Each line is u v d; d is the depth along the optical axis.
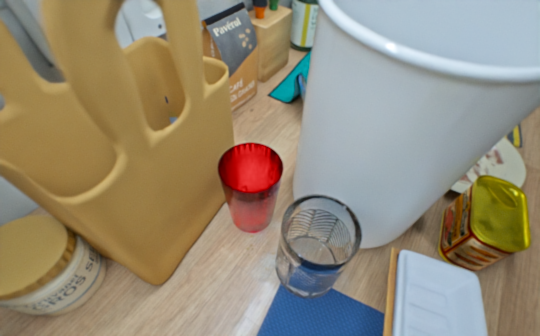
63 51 0.133
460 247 0.344
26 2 0.252
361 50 0.184
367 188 0.268
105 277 0.335
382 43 0.169
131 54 0.290
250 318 0.319
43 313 0.291
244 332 0.310
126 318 0.311
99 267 0.322
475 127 0.194
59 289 0.275
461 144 0.208
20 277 0.251
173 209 0.282
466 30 0.296
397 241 0.389
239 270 0.350
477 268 0.355
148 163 0.220
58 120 0.251
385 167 0.239
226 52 0.429
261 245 0.372
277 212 0.404
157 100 0.349
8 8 0.273
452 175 0.247
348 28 0.181
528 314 0.345
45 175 0.262
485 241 0.314
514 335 0.329
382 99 0.195
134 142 0.197
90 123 0.280
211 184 0.339
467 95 0.172
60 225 0.281
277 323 0.316
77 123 0.268
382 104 0.197
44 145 0.249
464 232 0.335
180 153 0.250
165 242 0.295
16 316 0.307
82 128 0.275
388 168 0.238
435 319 0.307
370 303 0.338
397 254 0.341
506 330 0.332
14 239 0.271
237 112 0.526
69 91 0.250
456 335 0.298
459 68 0.158
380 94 0.193
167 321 0.311
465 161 0.231
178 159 0.252
